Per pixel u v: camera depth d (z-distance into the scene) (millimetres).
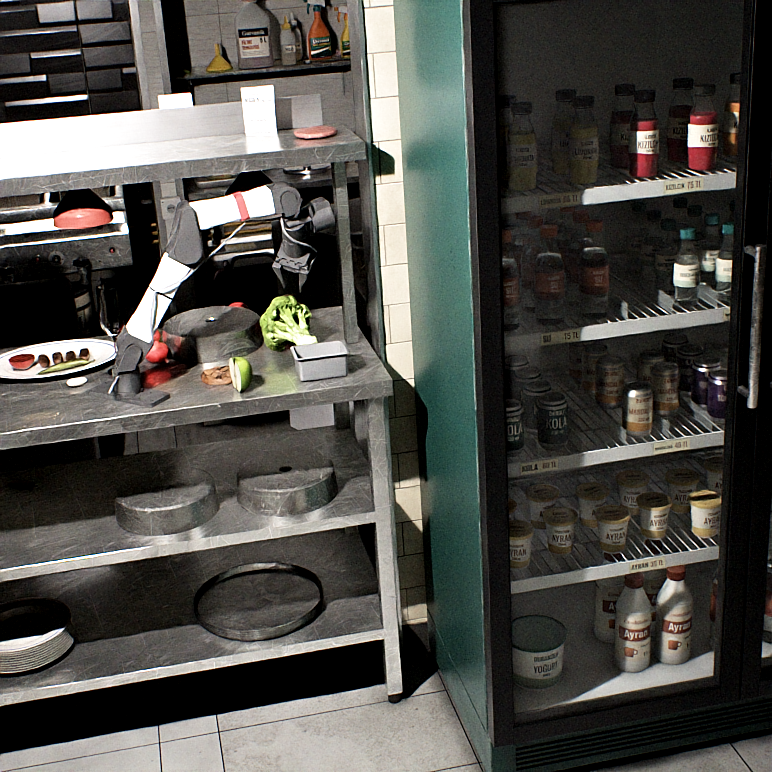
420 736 3033
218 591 3251
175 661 2997
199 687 3285
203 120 2941
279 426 4911
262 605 3171
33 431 2679
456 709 3125
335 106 5783
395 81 2819
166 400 2784
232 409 2760
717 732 2912
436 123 2501
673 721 2871
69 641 3046
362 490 3061
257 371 2922
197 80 5608
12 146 2869
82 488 3175
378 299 2988
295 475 3007
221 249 5690
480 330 2383
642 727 2858
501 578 2594
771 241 2449
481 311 2369
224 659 3006
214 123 2949
